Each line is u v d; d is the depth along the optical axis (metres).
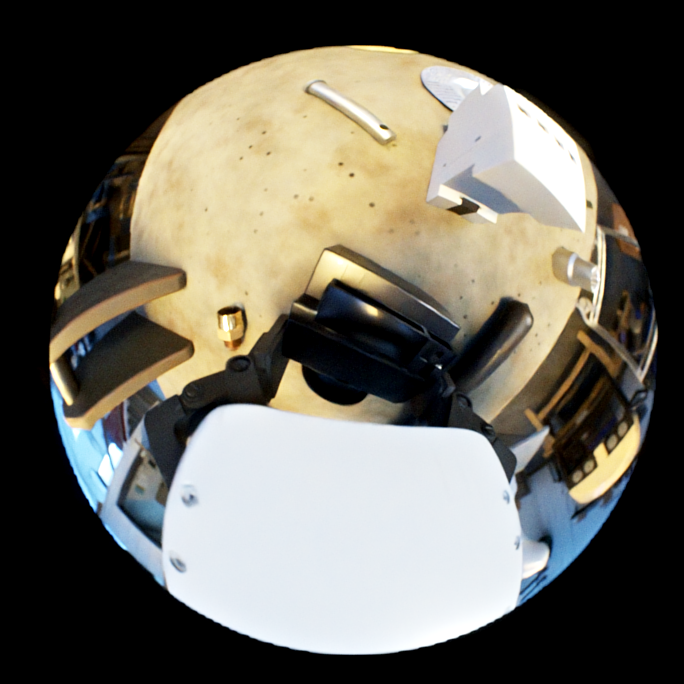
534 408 1.365
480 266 0.099
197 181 0.067
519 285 0.100
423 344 0.077
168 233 0.088
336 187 0.082
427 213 0.086
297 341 0.084
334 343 0.082
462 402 0.077
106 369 0.063
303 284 0.117
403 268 0.107
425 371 0.086
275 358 0.079
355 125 0.055
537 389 1.211
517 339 0.096
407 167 0.071
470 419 0.068
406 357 0.082
